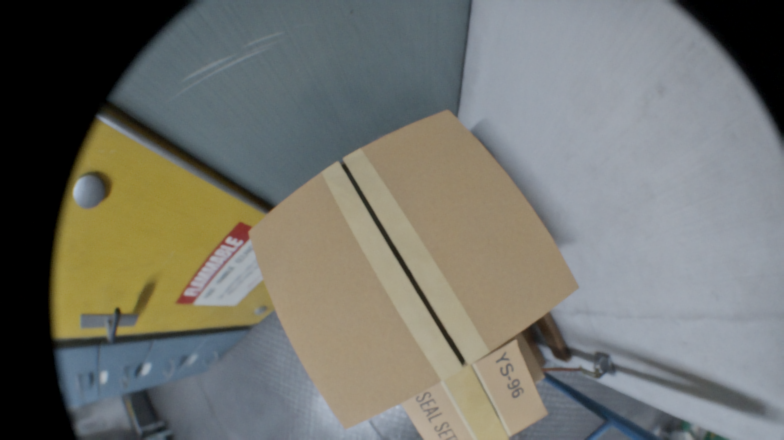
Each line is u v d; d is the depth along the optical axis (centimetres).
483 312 20.5
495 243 20.7
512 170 36.4
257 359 78.7
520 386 33.5
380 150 21.2
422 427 33.3
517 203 20.9
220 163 17.9
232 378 78.3
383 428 77.8
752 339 6.4
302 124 22.2
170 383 77.6
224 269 35.7
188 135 10.7
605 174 19.3
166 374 38.9
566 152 22.7
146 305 20.7
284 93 15.9
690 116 5.7
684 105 5.5
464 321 20.5
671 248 15.4
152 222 13.6
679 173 10.2
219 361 78.6
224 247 30.9
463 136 21.2
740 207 5.3
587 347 44.9
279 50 10.0
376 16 11.2
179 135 9.6
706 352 13.5
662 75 5.2
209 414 77.3
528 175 33.3
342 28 11.3
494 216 20.8
